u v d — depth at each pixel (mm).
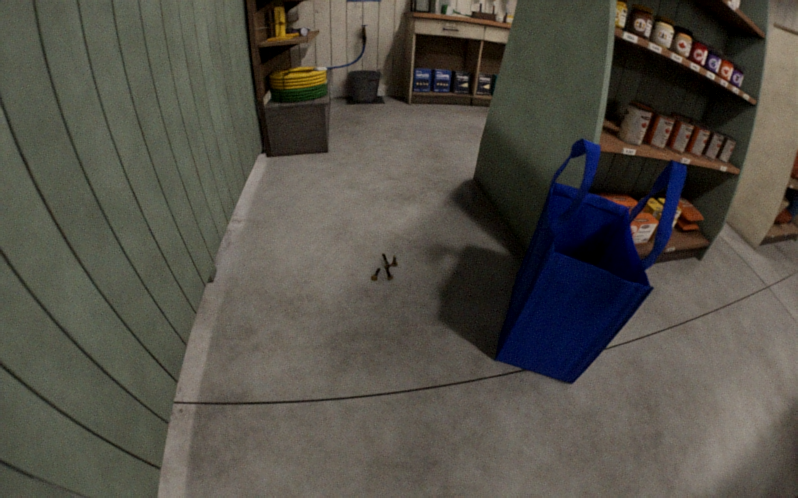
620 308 551
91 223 404
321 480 569
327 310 921
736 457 489
